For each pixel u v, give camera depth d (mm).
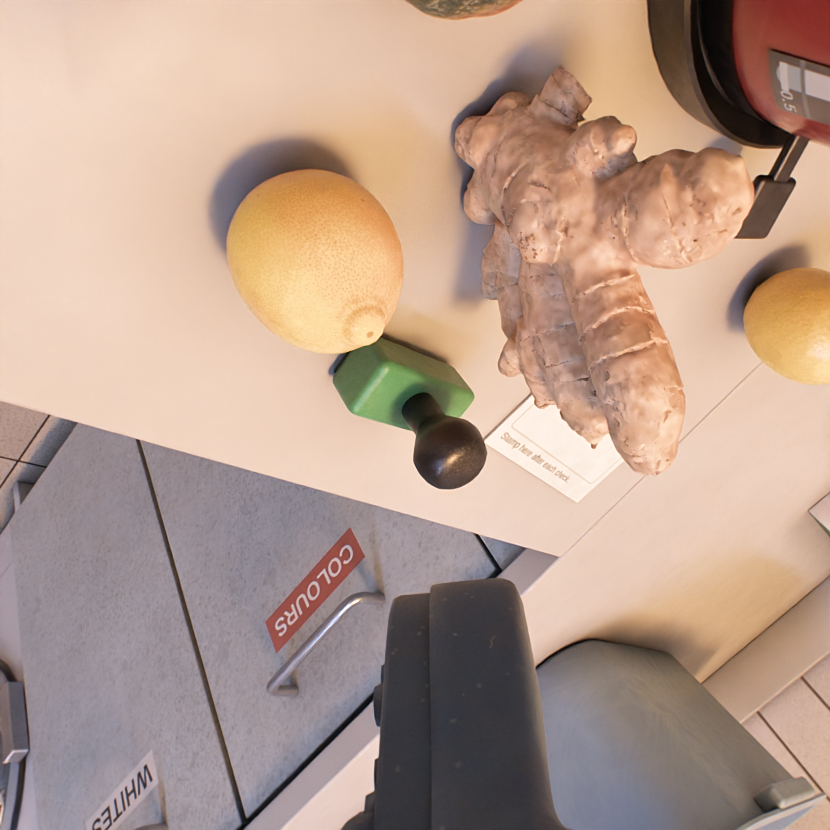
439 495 425
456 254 313
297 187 221
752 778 656
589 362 233
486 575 604
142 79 214
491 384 381
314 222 214
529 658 52
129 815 817
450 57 253
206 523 886
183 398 296
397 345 319
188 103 224
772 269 432
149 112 221
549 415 420
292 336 230
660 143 325
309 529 762
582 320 234
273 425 328
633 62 290
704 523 644
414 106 259
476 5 203
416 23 240
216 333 283
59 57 201
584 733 624
